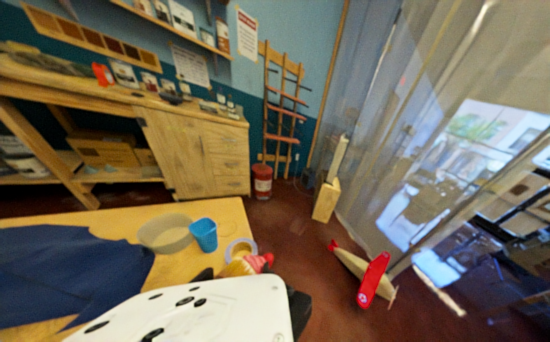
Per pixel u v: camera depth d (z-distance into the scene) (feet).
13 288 0.854
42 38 2.896
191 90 4.512
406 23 7.605
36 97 2.416
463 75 15.580
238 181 5.478
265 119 6.040
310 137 8.374
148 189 4.783
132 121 4.193
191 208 1.730
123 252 1.153
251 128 6.204
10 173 2.863
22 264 0.900
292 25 4.996
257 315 0.197
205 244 1.274
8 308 0.801
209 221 1.357
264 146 6.772
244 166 5.260
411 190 19.013
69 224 1.192
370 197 11.611
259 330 0.173
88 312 0.883
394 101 11.779
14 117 2.492
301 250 5.124
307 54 5.784
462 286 6.919
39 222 1.134
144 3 3.034
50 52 3.015
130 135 4.088
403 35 7.945
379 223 8.779
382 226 8.625
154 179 4.085
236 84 5.056
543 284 10.706
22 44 2.671
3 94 2.257
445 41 10.376
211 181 4.884
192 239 1.456
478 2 9.959
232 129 4.332
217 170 4.785
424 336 4.326
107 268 1.055
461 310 5.689
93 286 0.952
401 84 10.148
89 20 3.051
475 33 12.054
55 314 0.840
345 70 7.161
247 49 4.697
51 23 2.837
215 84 4.747
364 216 8.774
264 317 0.195
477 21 11.210
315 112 7.581
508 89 15.291
